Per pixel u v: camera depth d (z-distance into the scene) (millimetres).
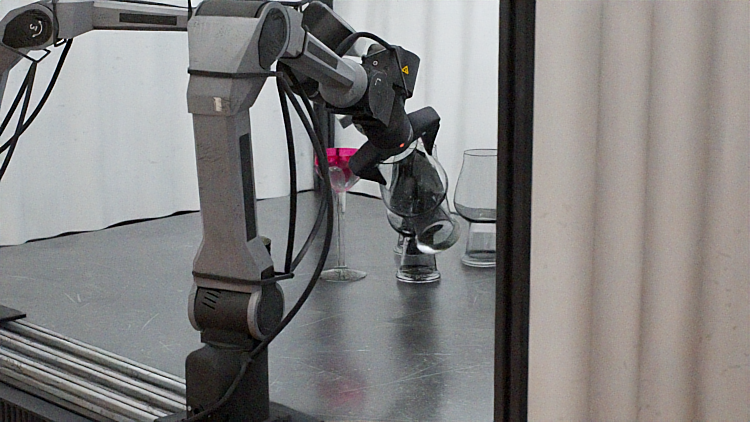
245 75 1509
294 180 1566
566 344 1228
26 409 1746
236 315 1564
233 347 1574
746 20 1353
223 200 1541
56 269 2372
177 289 2252
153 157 2723
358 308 2146
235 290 1566
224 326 1578
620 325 1291
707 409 1413
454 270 2357
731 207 1381
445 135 2764
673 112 1300
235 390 1561
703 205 1351
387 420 1695
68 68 2581
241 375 1564
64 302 2183
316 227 1670
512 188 1221
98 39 2607
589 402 1269
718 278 1390
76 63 2582
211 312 1577
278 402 1755
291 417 1627
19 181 2527
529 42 1183
